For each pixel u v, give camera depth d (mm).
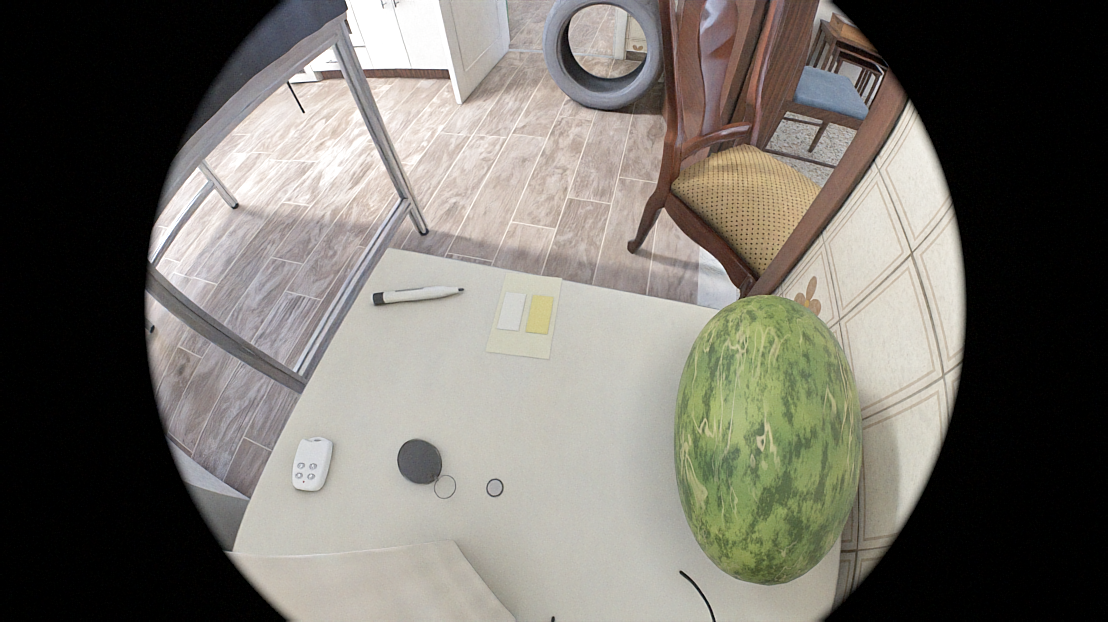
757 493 242
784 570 231
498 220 1633
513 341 470
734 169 1047
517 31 2829
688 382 332
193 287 1504
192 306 657
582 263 1486
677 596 318
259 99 708
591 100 2024
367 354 467
